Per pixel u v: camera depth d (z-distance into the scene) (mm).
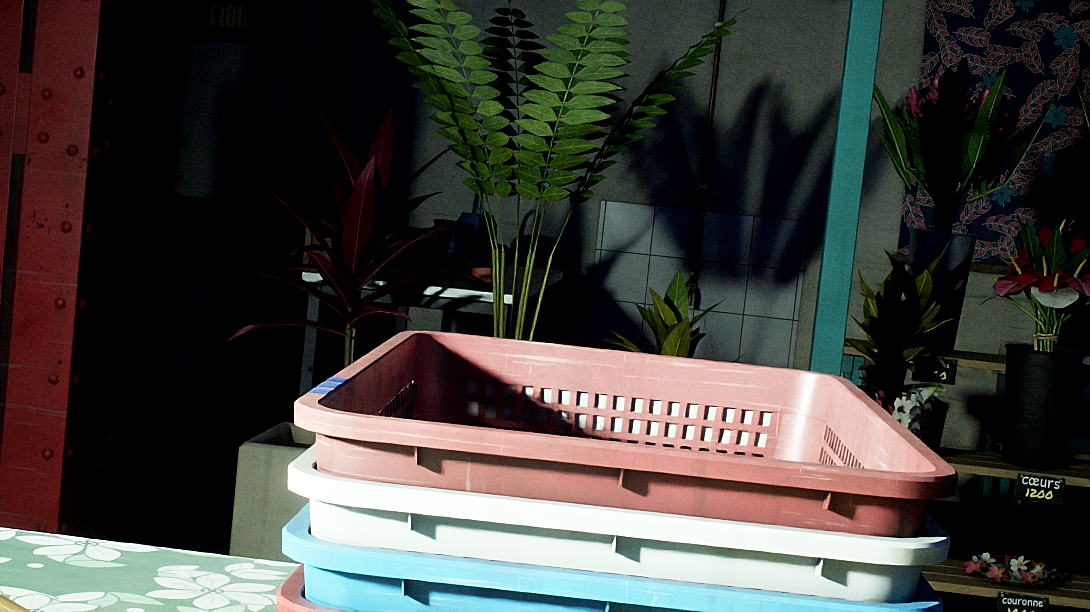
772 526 758
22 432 3571
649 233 6866
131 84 3729
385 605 771
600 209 6878
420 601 770
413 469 766
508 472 764
